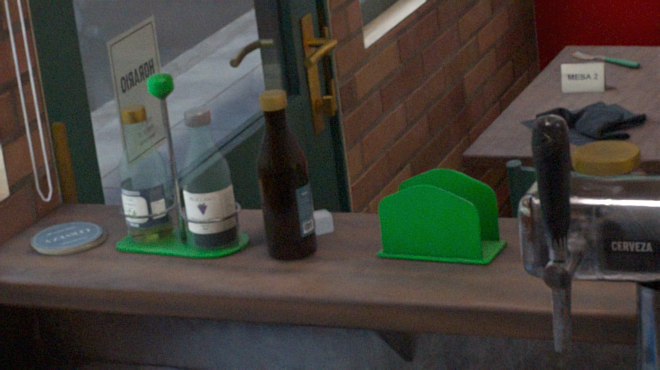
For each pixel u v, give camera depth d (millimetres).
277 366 2152
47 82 2348
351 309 1902
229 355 2174
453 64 3860
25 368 2287
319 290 1930
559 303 1592
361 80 3361
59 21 2372
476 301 1850
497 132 3434
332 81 3234
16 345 2270
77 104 2422
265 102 1975
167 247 2097
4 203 2237
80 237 2155
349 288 1925
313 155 3188
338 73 3256
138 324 2212
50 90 2355
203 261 2053
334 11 3236
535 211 1657
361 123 3366
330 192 3265
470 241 1940
